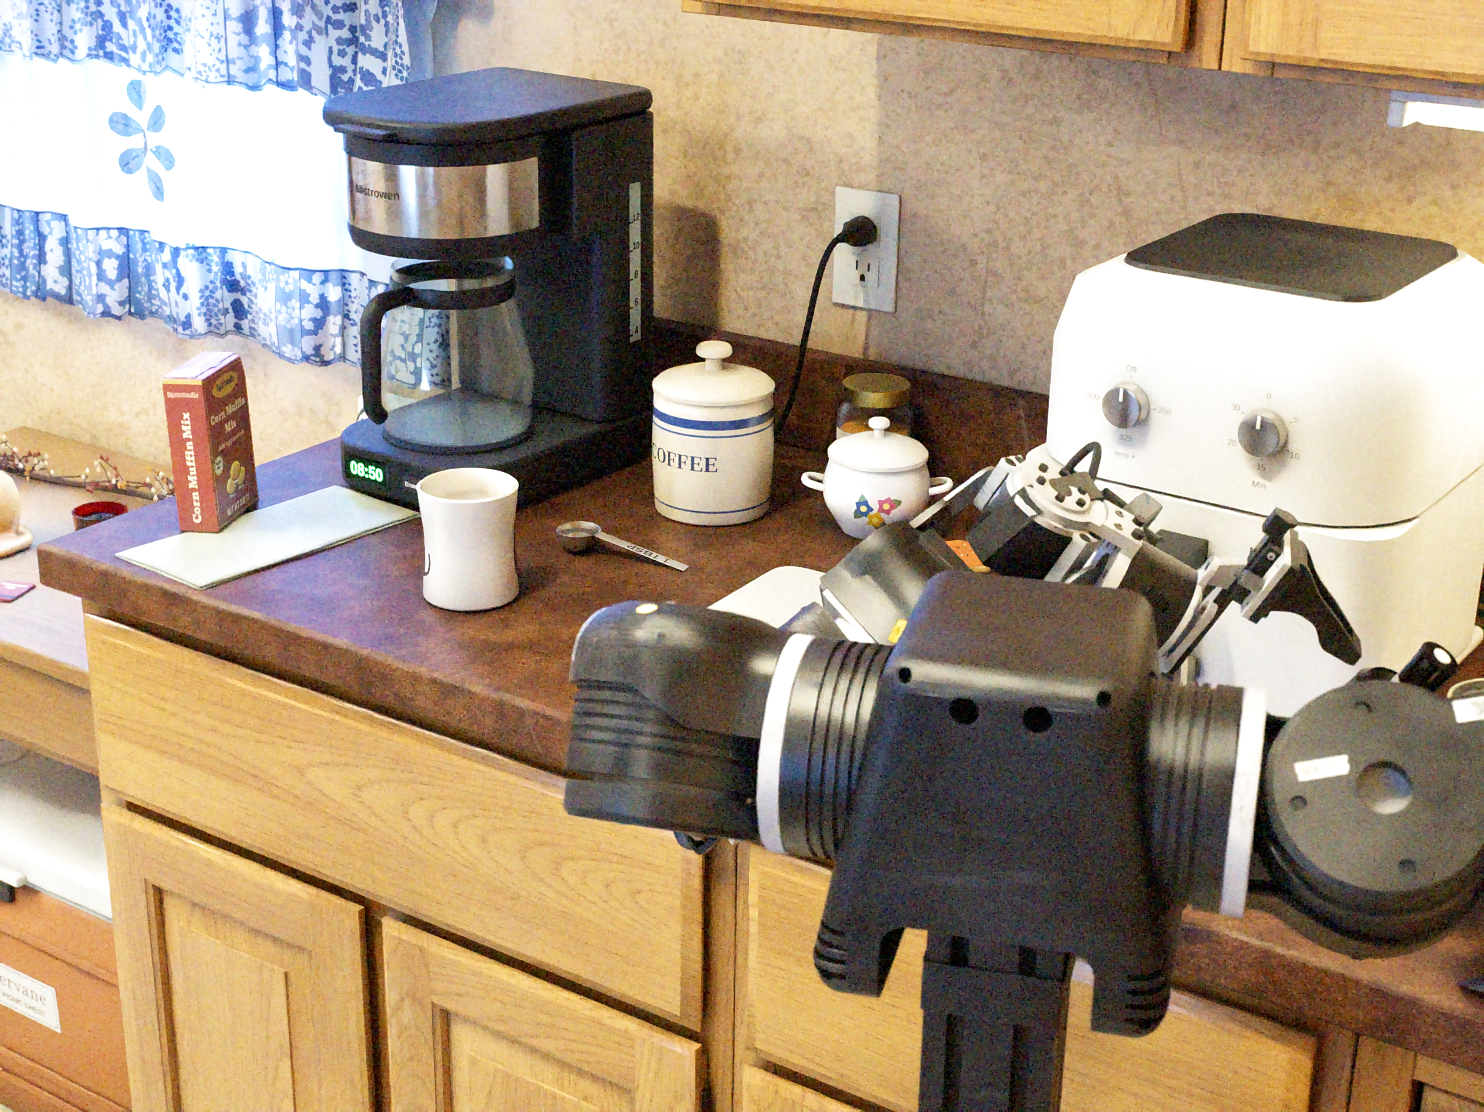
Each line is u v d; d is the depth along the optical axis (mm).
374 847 1789
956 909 930
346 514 1977
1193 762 904
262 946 1926
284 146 2389
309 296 2443
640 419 2113
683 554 1907
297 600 1799
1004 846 913
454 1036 1817
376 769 1759
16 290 2722
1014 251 2000
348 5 2249
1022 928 925
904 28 1649
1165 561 1250
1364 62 1441
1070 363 1550
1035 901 919
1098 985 925
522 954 1730
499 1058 1786
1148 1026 930
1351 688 908
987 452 2055
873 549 1230
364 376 1937
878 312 2102
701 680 954
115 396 2790
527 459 1991
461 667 1681
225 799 1883
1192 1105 1404
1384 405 1440
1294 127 1818
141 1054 2073
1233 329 1471
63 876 2426
